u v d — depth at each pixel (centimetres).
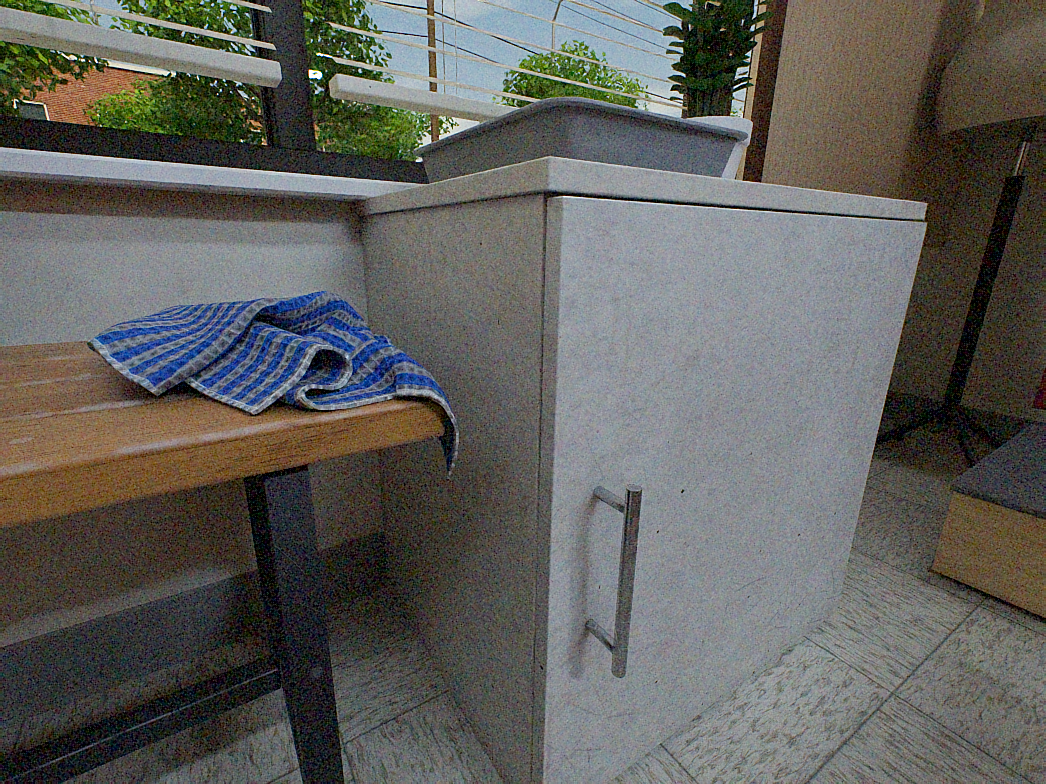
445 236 45.4
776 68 86.1
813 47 92.4
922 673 67.0
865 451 67.1
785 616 66.1
